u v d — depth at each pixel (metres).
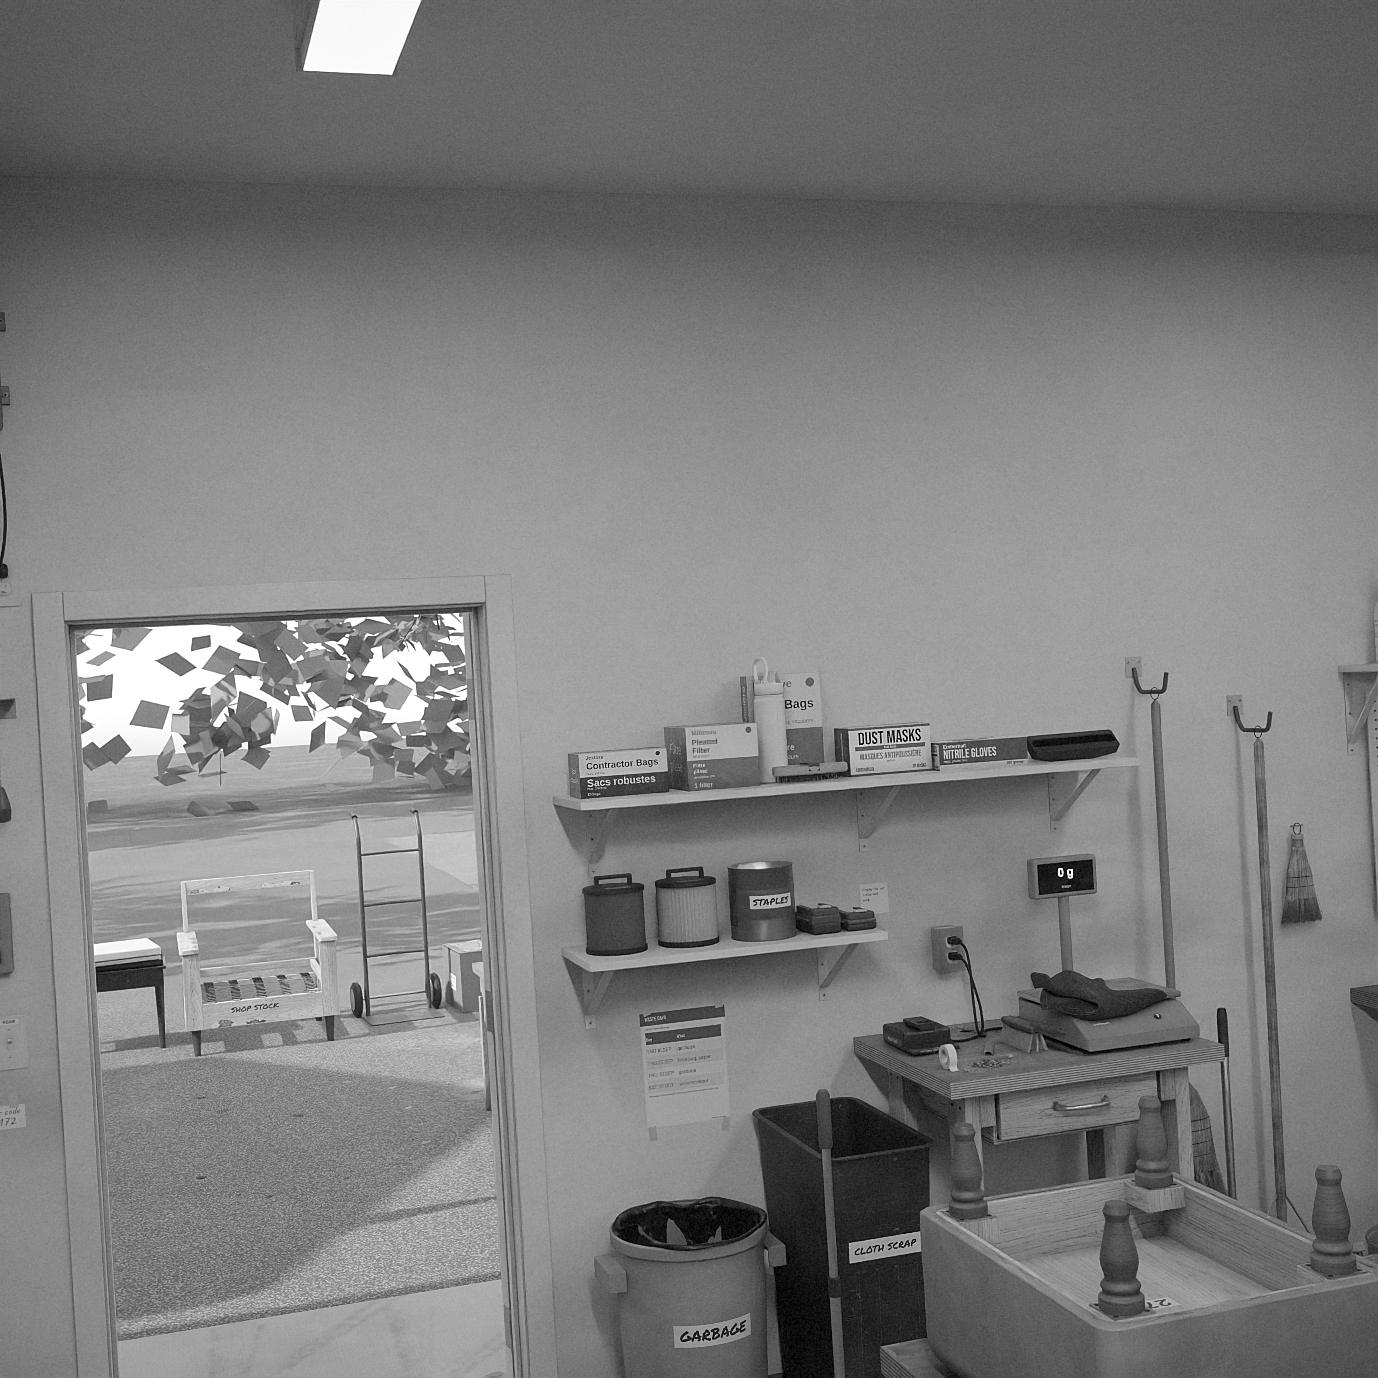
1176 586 4.651
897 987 4.391
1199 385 4.682
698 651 4.245
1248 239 4.735
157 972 9.267
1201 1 3.170
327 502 3.982
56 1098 3.789
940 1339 2.335
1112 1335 1.926
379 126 3.602
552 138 3.749
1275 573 4.745
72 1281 3.782
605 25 3.118
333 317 3.992
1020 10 3.163
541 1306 4.092
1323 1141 4.766
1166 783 4.633
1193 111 3.822
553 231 4.151
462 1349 4.817
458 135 3.691
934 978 4.422
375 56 2.958
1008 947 4.486
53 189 3.814
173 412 3.883
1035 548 4.526
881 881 4.382
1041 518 4.533
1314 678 4.778
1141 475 4.624
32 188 3.801
